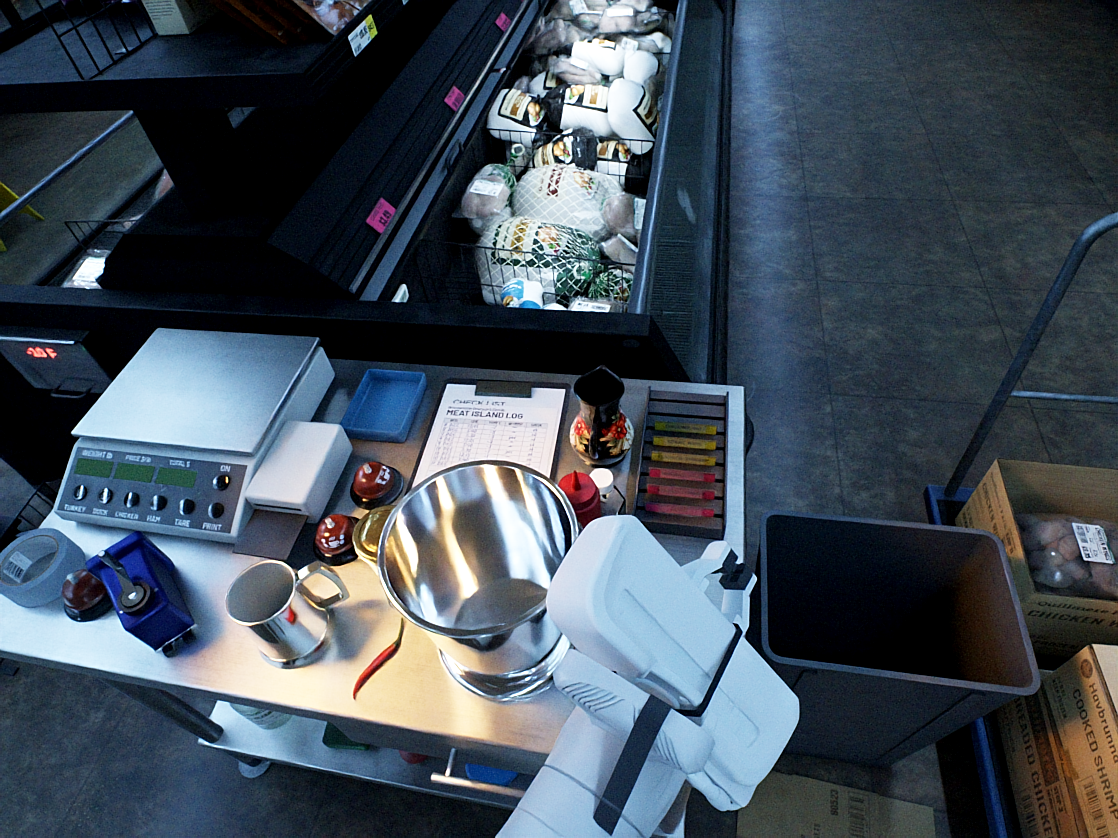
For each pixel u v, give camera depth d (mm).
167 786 1586
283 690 851
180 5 1154
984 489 1488
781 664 1068
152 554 941
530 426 1102
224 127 1297
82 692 1762
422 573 800
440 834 1469
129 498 1012
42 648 921
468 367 1326
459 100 1835
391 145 1575
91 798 1582
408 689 838
